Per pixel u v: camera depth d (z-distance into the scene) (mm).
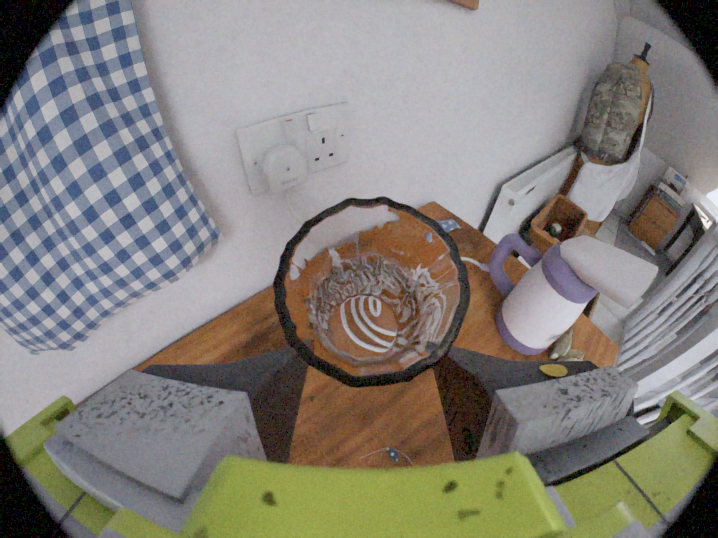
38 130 65
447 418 77
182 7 112
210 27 142
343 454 252
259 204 310
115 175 127
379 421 278
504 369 61
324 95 267
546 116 764
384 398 297
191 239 214
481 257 456
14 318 92
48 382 179
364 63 265
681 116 890
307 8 178
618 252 196
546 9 354
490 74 418
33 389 157
